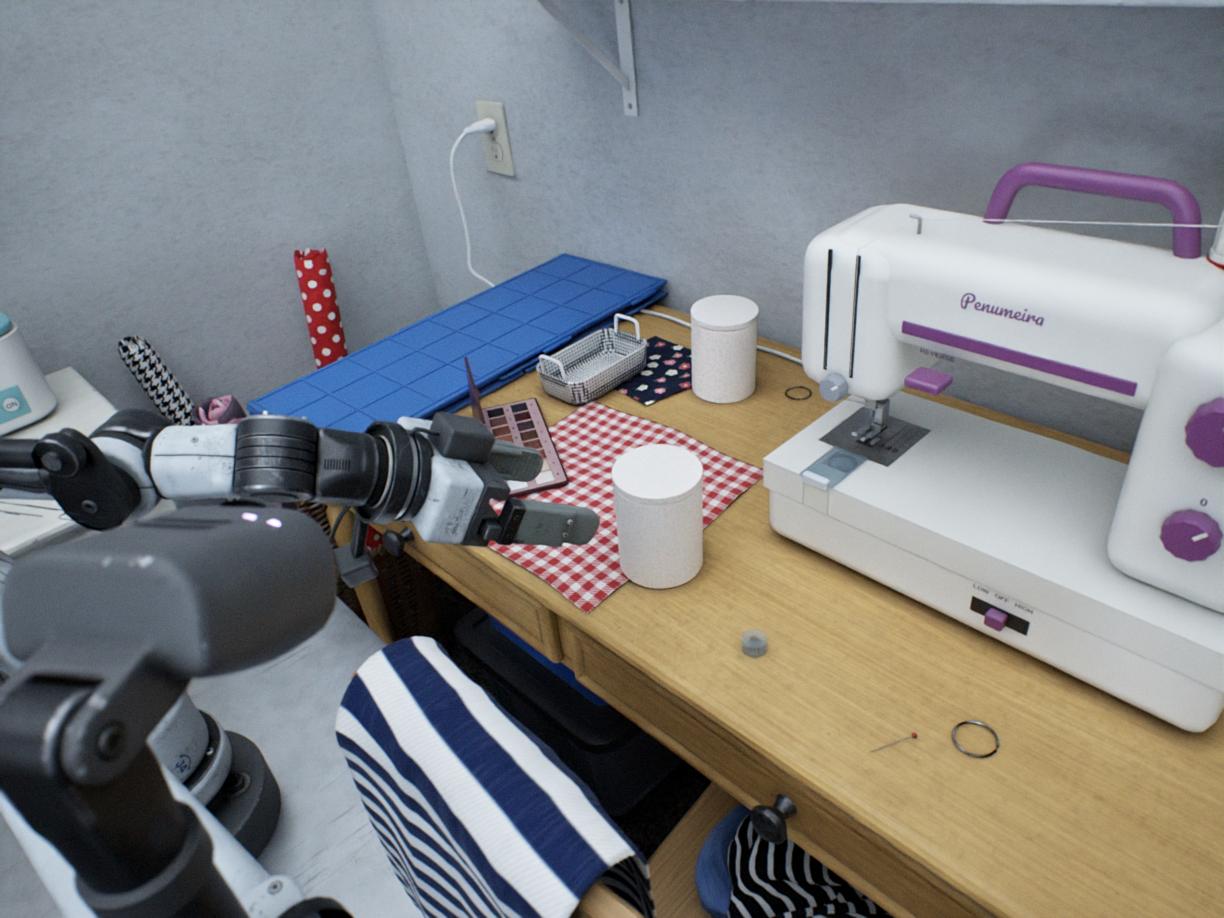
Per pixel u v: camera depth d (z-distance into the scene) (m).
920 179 0.905
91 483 0.503
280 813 0.794
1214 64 0.683
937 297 0.596
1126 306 0.515
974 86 0.823
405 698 0.443
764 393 1.015
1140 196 0.543
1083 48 0.743
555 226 1.384
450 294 1.727
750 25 0.965
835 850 0.635
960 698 0.628
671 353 1.118
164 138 1.320
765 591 0.739
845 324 0.657
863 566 0.721
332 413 1.030
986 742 0.595
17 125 1.187
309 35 1.416
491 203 1.482
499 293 1.276
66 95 1.214
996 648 0.663
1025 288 0.553
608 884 0.555
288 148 1.456
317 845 0.763
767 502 0.842
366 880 0.731
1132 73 0.726
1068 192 0.806
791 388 1.017
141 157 1.307
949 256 0.588
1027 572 0.606
